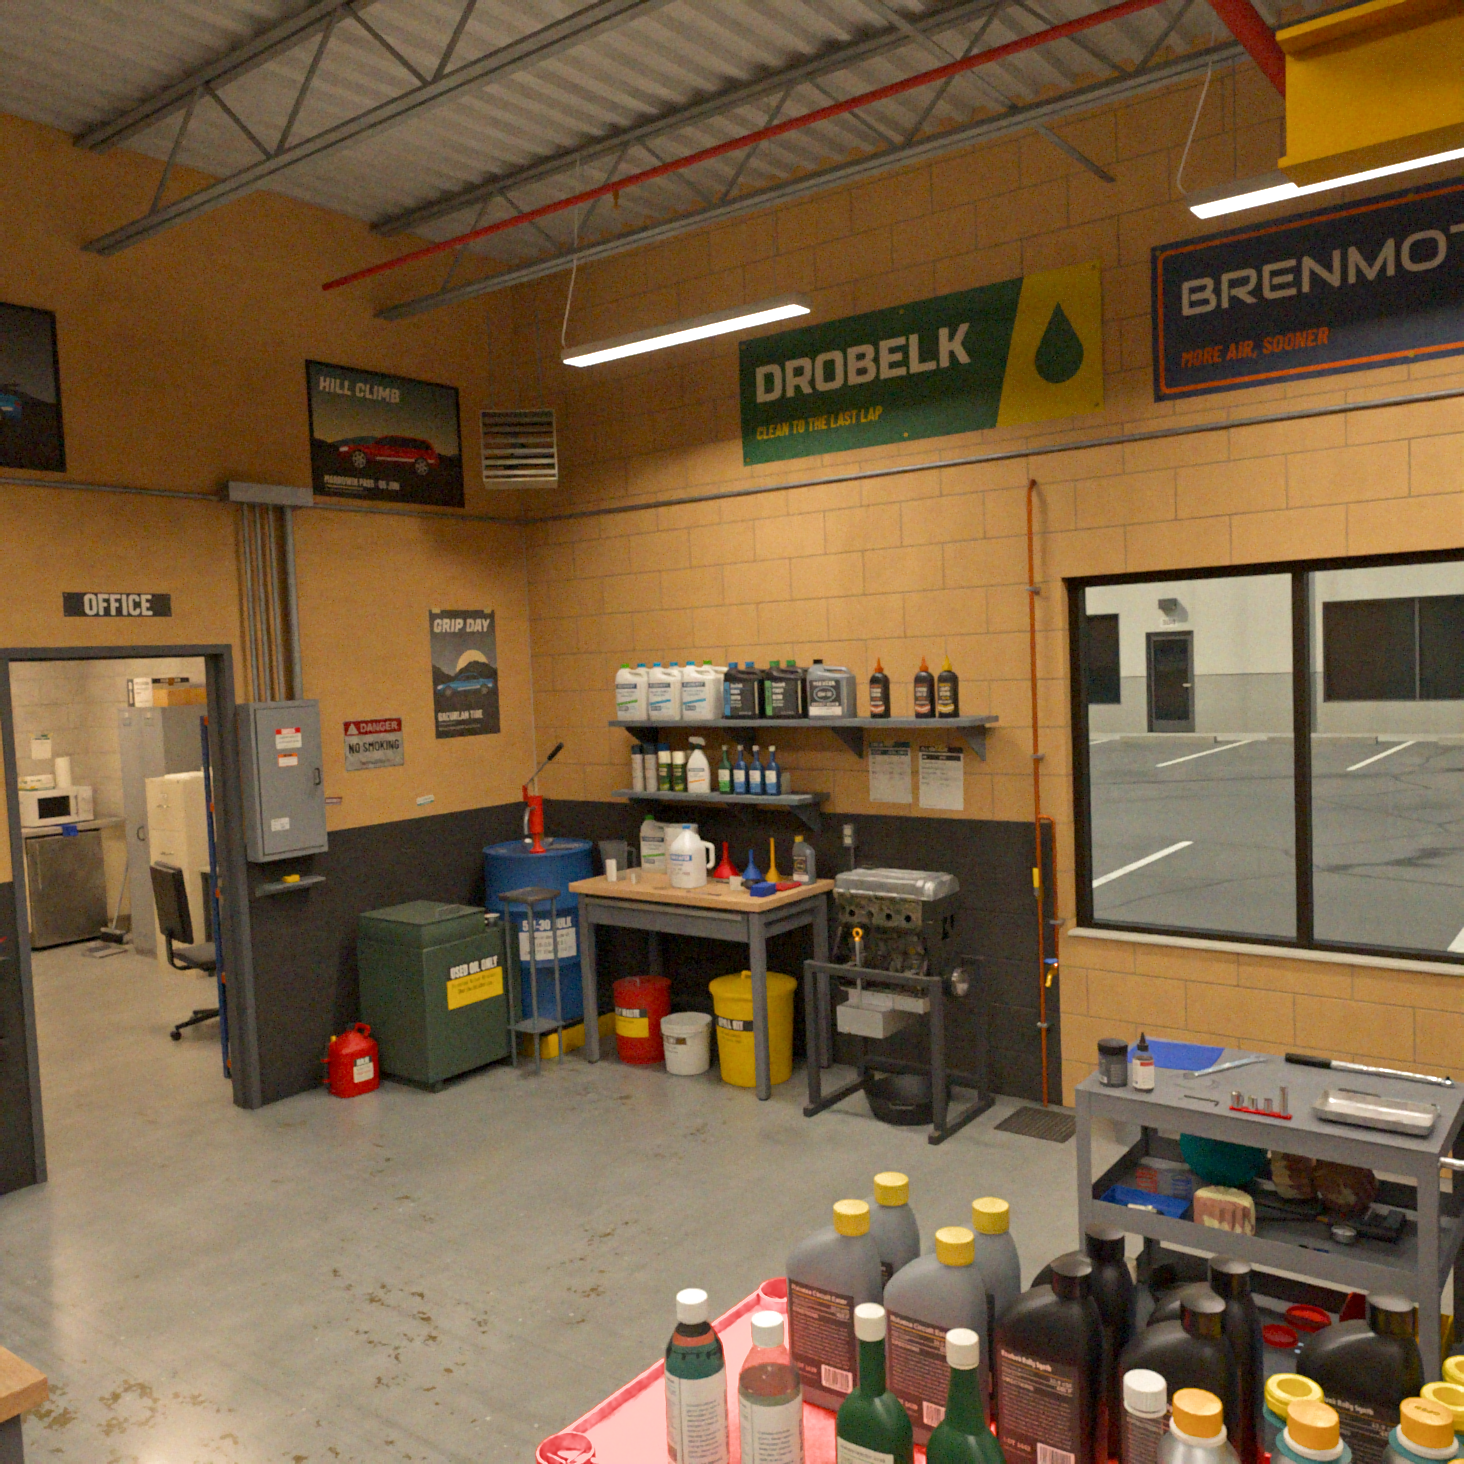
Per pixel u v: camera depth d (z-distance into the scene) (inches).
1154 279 194.07
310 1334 149.60
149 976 335.08
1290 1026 190.27
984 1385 51.75
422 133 209.38
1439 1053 178.41
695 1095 226.10
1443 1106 116.23
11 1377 77.71
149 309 212.54
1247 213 185.59
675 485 253.91
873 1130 206.05
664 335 205.03
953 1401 43.28
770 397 238.07
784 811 243.60
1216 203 152.90
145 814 352.31
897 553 224.68
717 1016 232.16
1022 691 212.30
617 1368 139.67
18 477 195.97
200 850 330.84
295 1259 169.00
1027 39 138.57
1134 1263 126.43
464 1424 130.50
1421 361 173.47
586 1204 182.40
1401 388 175.23
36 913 370.23
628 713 250.83
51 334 199.66
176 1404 136.28
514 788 279.03
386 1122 219.01
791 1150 199.14
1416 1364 44.58
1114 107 196.07
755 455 241.43
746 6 171.14
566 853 256.77
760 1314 48.82
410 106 157.55
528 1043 252.81
